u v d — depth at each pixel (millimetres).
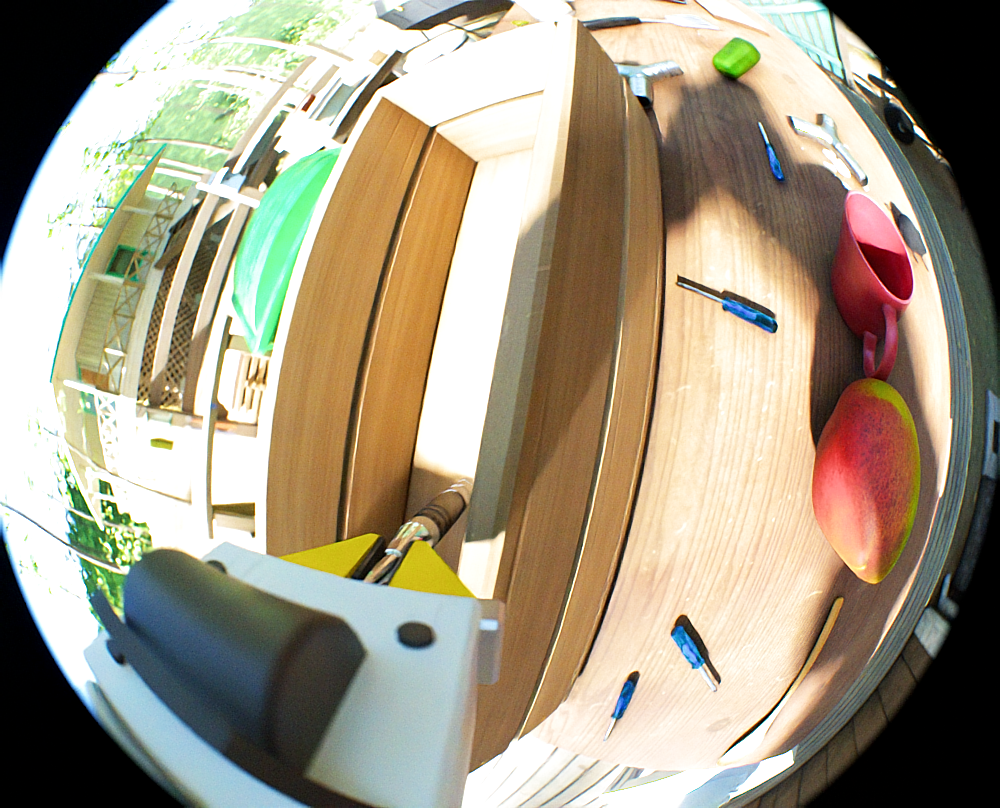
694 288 255
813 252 196
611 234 172
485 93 248
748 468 224
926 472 81
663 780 263
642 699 224
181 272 1770
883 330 126
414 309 335
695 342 259
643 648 240
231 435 2291
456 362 342
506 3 1271
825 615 144
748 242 235
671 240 276
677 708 201
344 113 1726
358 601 60
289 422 250
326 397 275
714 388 247
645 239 222
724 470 235
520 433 126
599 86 160
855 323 159
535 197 132
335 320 272
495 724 146
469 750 51
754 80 196
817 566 168
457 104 267
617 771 740
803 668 128
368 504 316
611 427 193
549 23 147
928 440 85
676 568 242
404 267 318
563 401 146
